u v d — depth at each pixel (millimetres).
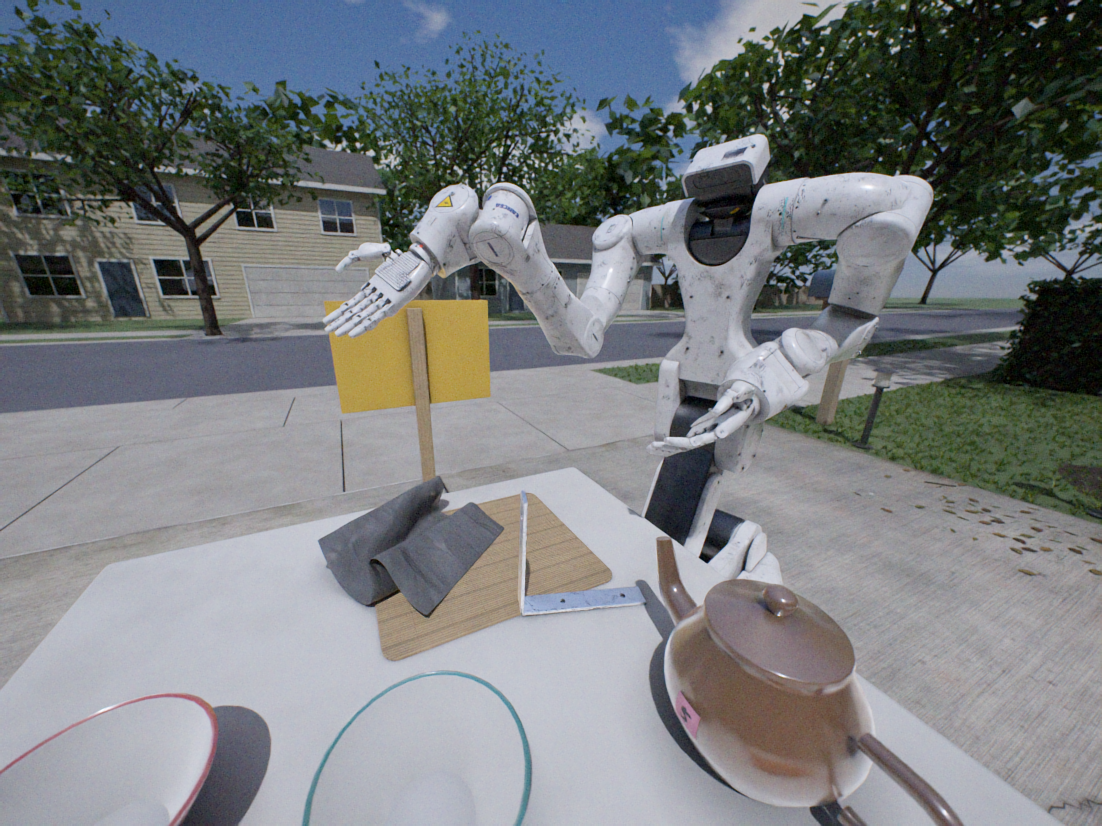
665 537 404
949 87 5628
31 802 250
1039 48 4955
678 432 909
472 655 394
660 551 396
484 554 541
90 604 459
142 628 426
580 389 4629
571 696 354
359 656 393
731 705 261
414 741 294
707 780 294
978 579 1564
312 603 460
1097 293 4252
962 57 5179
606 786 290
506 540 571
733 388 503
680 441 497
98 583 492
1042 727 1034
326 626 428
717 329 790
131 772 278
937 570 1613
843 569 1617
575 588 479
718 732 263
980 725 1038
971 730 1026
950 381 4991
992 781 294
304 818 223
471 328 1167
